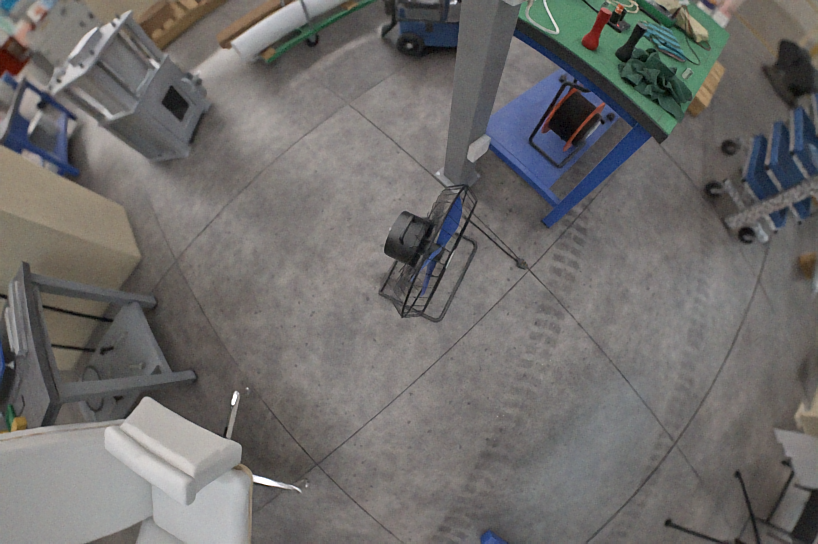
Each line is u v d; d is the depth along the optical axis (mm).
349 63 1497
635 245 1269
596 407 1139
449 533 1048
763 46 1818
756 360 1126
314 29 1383
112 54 701
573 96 913
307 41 1472
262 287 1262
